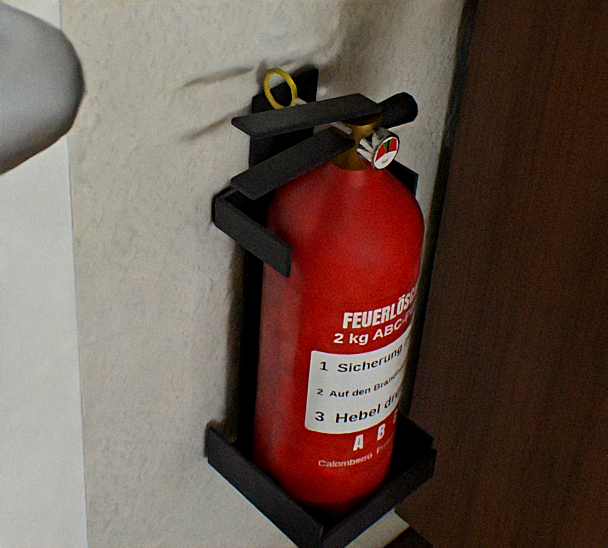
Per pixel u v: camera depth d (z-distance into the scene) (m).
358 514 0.893
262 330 0.860
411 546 1.341
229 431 0.975
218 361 0.917
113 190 0.744
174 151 0.767
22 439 0.343
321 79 0.842
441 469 1.161
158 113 0.740
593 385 0.969
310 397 0.843
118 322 0.809
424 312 1.123
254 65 0.783
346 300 0.788
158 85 0.728
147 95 0.726
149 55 0.711
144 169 0.755
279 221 0.796
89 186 0.727
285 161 0.739
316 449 0.870
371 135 0.755
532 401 1.029
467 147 0.974
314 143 0.756
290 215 0.790
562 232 0.932
